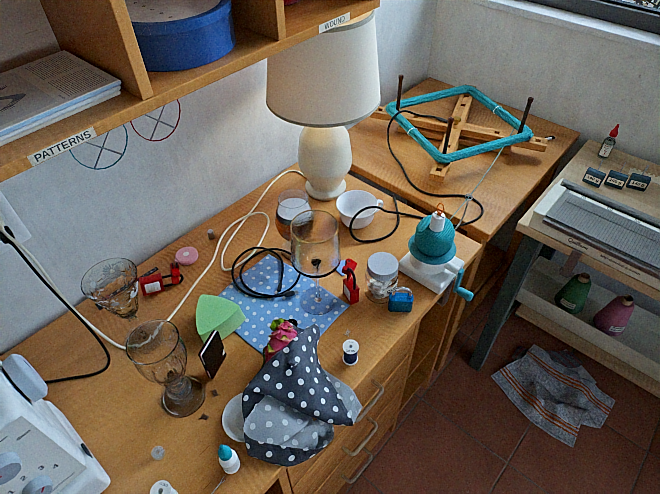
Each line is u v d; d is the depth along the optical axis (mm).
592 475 1409
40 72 626
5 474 523
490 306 1861
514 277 1280
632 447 1465
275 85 930
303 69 868
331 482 1178
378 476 1418
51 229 862
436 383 1631
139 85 594
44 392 588
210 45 669
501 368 1669
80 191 870
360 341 897
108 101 610
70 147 562
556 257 1751
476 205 1170
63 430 665
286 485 876
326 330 916
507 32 1402
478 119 1455
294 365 784
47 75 619
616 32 1193
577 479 1402
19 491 576
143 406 809
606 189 1225
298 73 877
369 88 935
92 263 971
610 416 1537
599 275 1665
